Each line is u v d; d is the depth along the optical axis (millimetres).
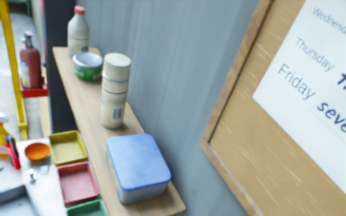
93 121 753
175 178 652
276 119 346
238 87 398
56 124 1753
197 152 549
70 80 866
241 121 403
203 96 502
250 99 381
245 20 387
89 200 1203
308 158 315
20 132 2351
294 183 338
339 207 290
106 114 717
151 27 645
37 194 1175
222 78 448
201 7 469
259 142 378
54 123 1739
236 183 427
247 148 401
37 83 1522
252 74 371
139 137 659
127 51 803
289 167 341
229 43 422
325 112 289
